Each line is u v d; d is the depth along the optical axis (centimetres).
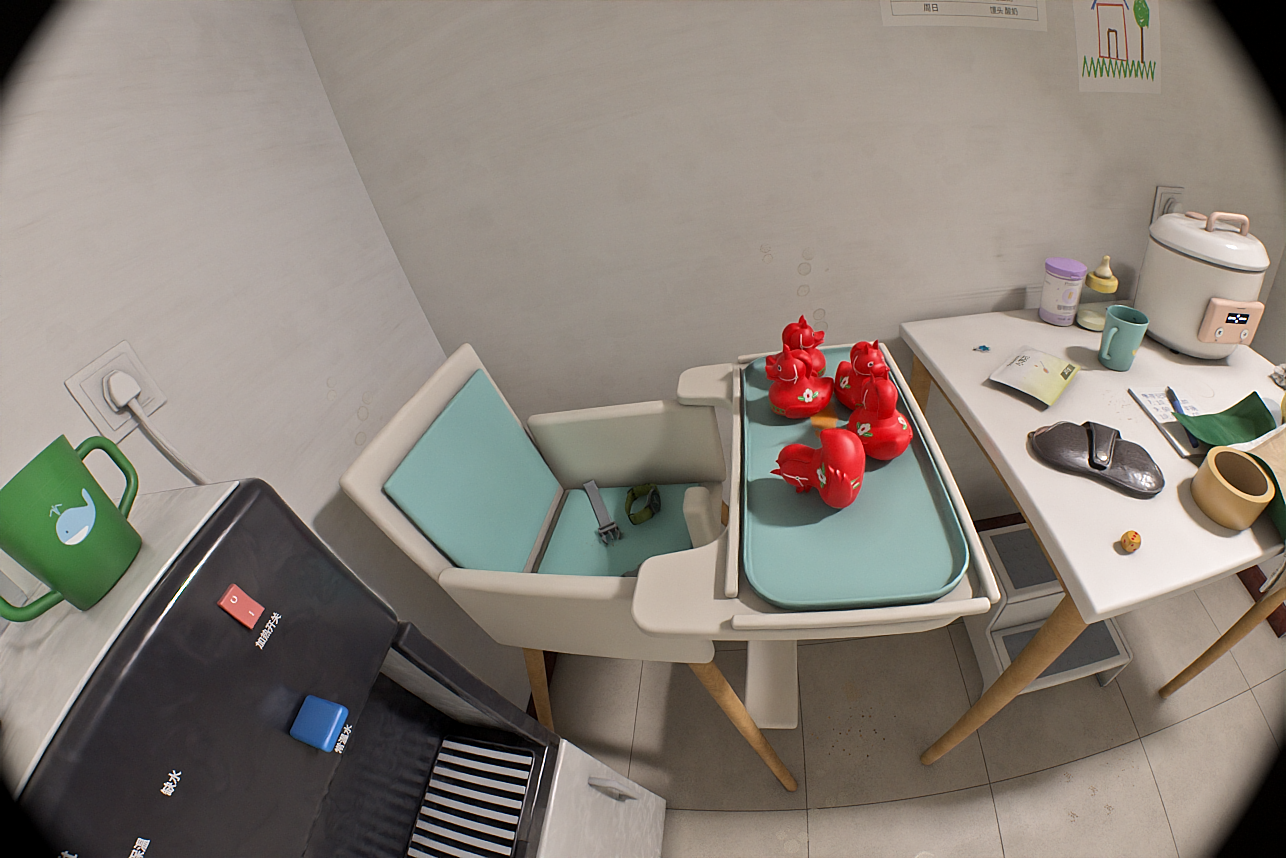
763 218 66.4
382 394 71.6
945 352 61.1
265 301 49.3
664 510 74.7
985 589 30.0
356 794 28.9
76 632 11.2
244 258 45.7
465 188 68.1
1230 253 29.4
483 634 88.4
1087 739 55.9
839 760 75.8
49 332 22.2
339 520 58.9
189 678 12.7
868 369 48.5
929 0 40.0
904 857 55.4
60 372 23.4
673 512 73.8
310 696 18.2
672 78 54.5
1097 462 34.9
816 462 41.0
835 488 38.6
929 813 60.3
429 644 28.9
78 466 12.9
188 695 12.4
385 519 49.6
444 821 35.0
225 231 42.5
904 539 37.2
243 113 42.3
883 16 43.3
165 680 11.6
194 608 14.0
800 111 54.9
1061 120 44.9
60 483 11.4
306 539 21.1
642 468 80.0
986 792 58.5
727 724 89.9
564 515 80.1
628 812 57.2
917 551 35.7
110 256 27.9
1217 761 35.1
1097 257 56.6
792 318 76.7
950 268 65.5
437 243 75.0
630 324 81.7
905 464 44.1
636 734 93.2
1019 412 46.8
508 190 68.0
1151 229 41.9
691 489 60.7
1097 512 32.5
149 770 9.4
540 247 74.0
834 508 42.7
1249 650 44.7
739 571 40.6
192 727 12.0
